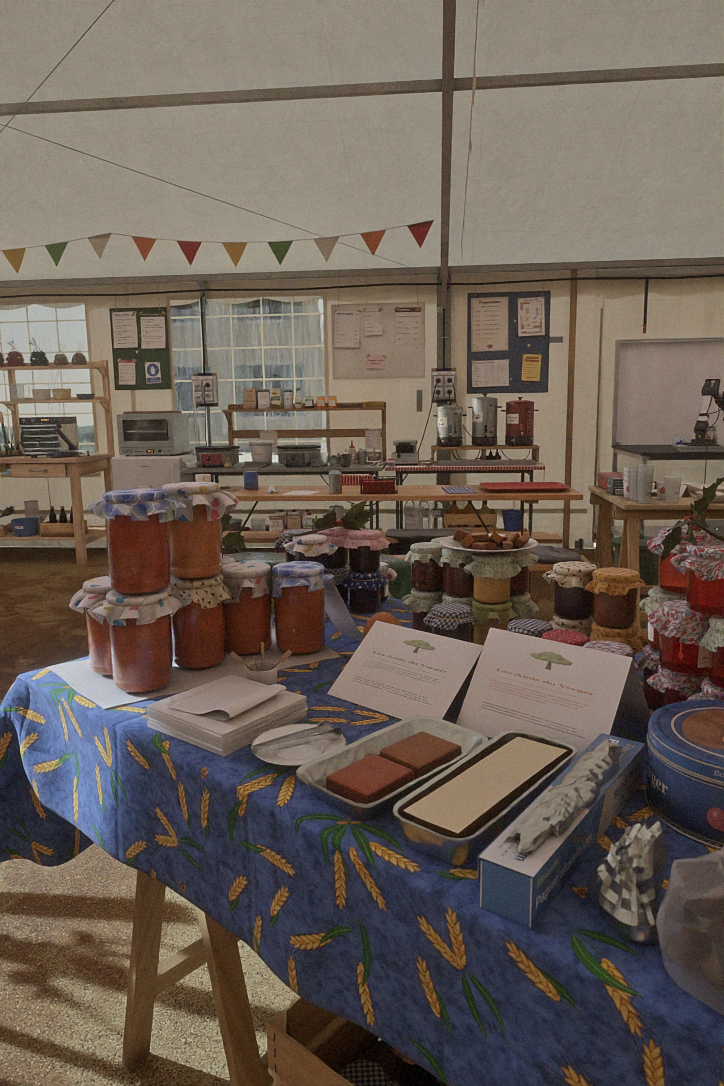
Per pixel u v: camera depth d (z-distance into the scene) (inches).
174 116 173.93
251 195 203.06
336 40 151.72
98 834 44.67
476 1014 27.03
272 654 53.93
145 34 150.50
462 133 178.84
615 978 23.09
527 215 211.18
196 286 250.04
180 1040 57.76
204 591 49.61
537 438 248.32
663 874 24.97
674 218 210.88
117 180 197.39
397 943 29.29
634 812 32.45
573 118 172.69
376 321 245.77
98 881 77.48
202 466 234.45
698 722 33.16
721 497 132.39
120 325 253.78
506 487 157.87
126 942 68.51
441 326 242.72
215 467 232.17
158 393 257.75
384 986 30.18
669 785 31.12
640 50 153.38
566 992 24.04
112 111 172.94
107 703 45.32
